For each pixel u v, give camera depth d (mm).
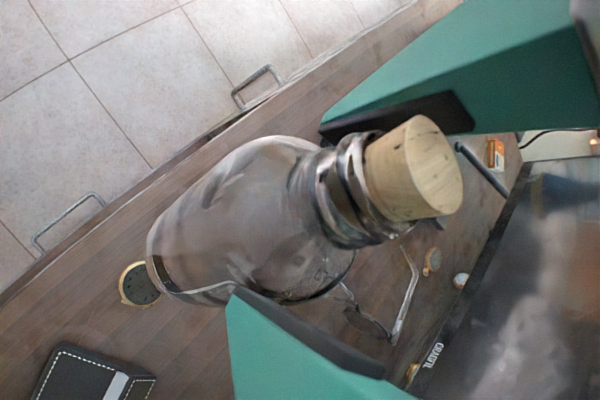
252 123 282
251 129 281
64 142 629
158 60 741
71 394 187
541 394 240
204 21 807
